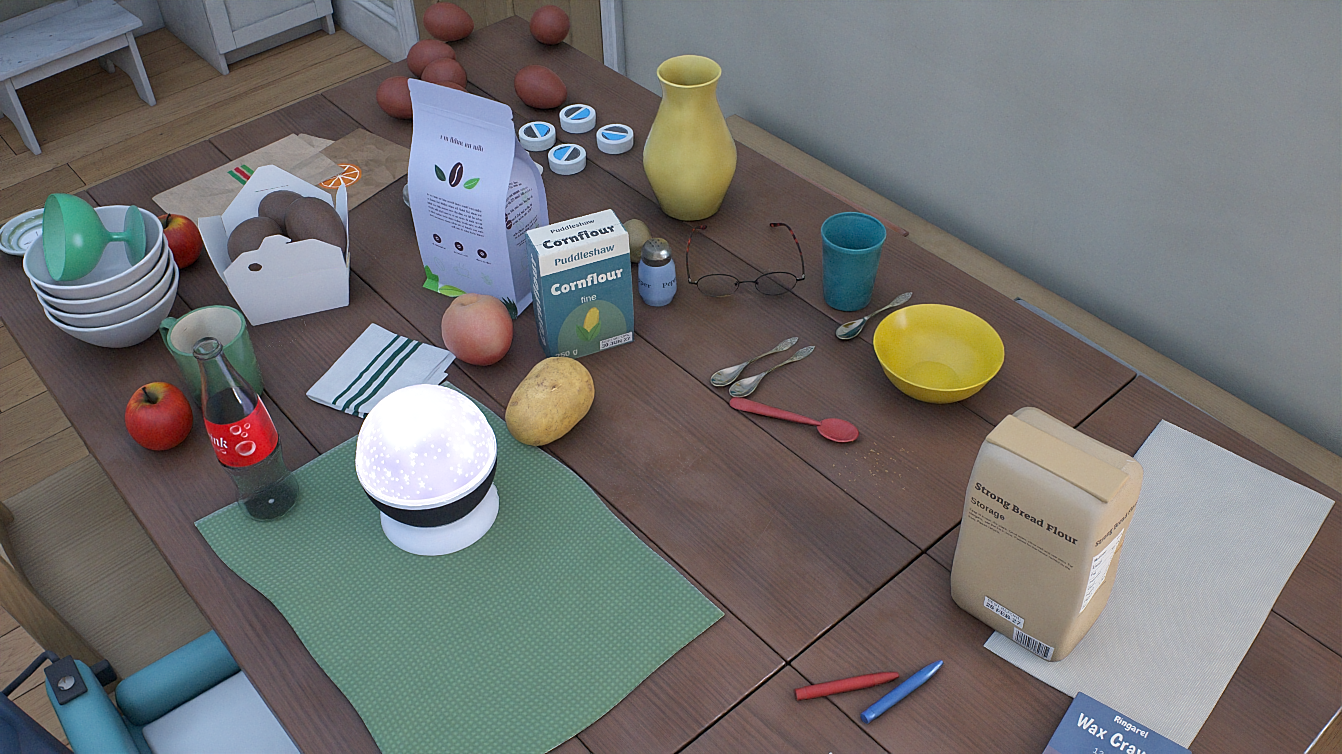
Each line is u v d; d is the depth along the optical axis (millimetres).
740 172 1565
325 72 3305
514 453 1202
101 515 1550
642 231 1400
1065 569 921
